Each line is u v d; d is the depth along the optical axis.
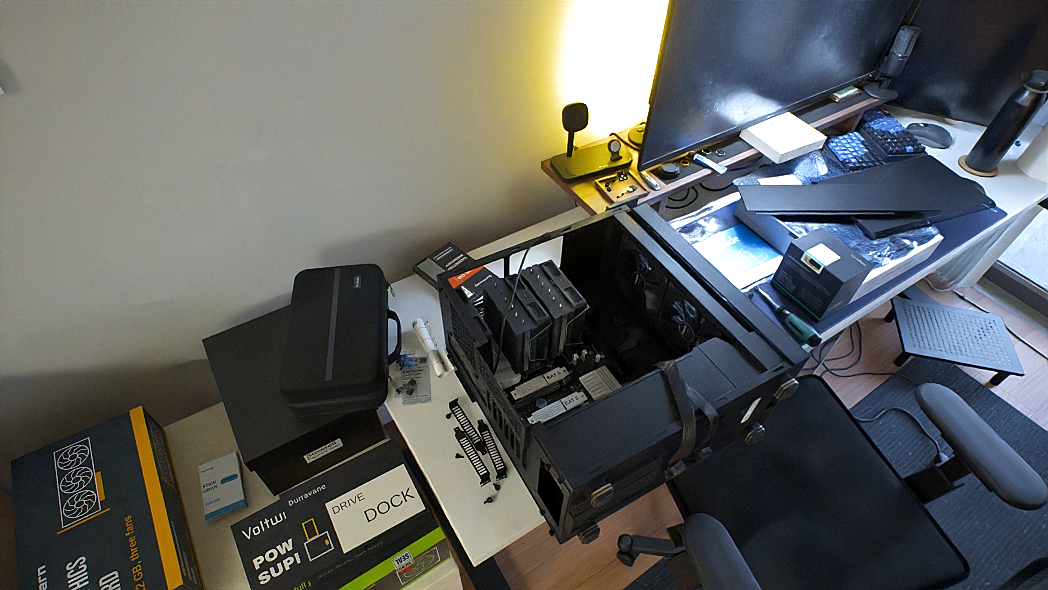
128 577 0.908
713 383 0.859
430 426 1.028
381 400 1.035
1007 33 1.483
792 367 0.875
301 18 0.917
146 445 1.055
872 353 2.053
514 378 1.014
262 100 0.967
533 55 1.210
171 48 0.847
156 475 1.018
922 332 1.992
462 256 1.290
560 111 1.358
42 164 0.854
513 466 0.982
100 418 1.214
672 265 1.010
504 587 1.490
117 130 0.879
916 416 1.882
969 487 1.726
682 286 0.983
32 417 1.124
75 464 1.029
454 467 0.979
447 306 0.995
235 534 0.945
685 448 0.809
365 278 1.136
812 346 1.141
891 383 1.965
